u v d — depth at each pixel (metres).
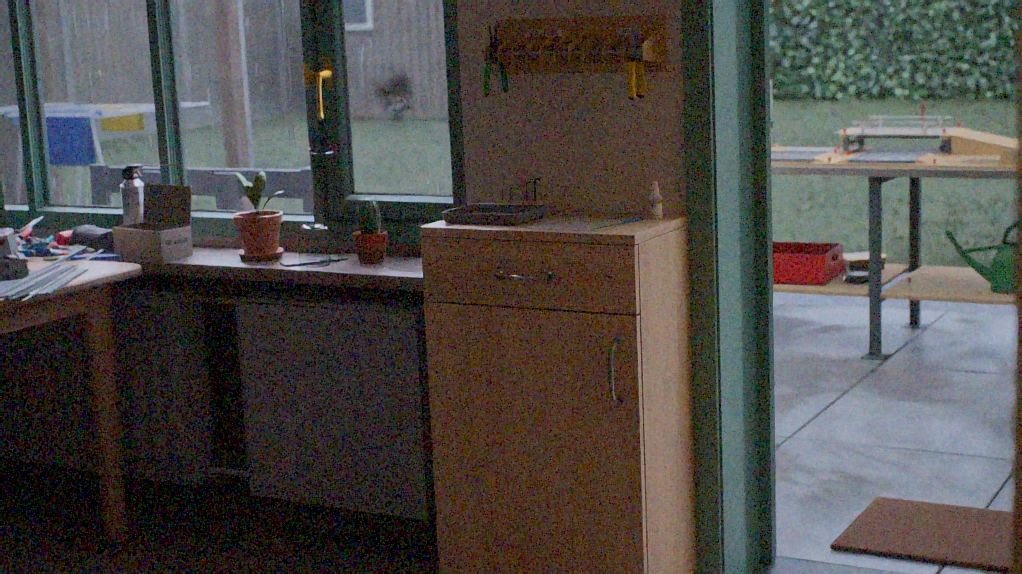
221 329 4.245
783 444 4.827
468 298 3.487
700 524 3.628
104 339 4.104
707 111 3.433
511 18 3.643
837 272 6.146
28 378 4.512
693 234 3.503
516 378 3.464
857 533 3.990
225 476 4.336
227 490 4.342
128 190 4.323
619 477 3.382
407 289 3.762
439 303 3.528
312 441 4.043
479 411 3.528
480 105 3.726
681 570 3.576
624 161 3.568
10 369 4.542
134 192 4.327
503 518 3.550
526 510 3.515
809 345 6.113
